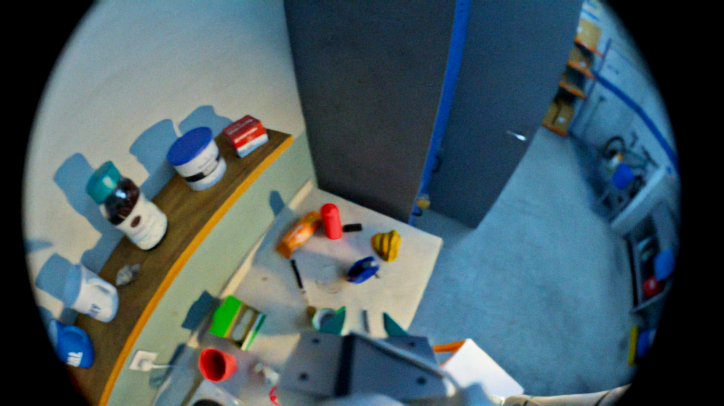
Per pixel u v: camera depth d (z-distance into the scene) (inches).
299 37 20.83
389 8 14.88
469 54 36.11
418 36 15.93
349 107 25.92
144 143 12.73
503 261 65.33
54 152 5.47
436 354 51.12
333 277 30.25
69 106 5.58
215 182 15.28
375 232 34.12
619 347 34.40
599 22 46.84
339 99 25.64
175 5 9.08
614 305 45.73
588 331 44.13
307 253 32.46
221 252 25.55
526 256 65.36
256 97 21.89
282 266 31.32
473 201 64.83
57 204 6.46
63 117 5.41
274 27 18.90
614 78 63.93
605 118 87.35
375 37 17.76
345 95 24.80
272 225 33.11
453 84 31.04
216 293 26.53
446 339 53.30
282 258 32.06
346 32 18.47
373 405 3.63
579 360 39.18
